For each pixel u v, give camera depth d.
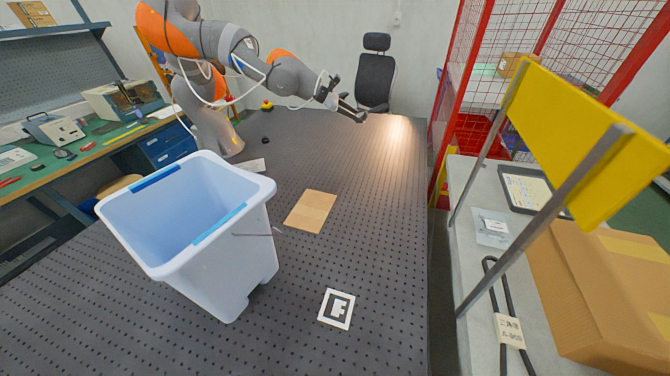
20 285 0.690
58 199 1.387
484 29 0.865
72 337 0.571
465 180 0.916
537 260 0.591
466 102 1.067
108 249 0.781
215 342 0.550
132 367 0.518
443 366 0.758
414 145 1.228
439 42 2.405
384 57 2.067
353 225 0.815
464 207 0.802
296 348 0.533
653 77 2.052
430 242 1.141
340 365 0.504
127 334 0.572
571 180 0.267
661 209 1.861
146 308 0.620
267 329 0.567
